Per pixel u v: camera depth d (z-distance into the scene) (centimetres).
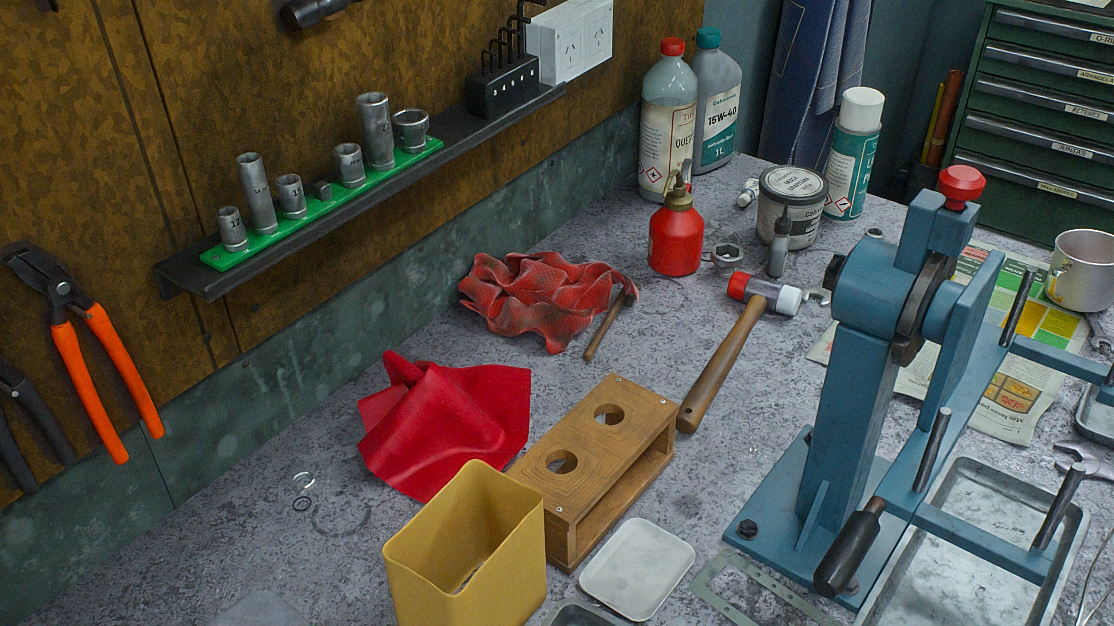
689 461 104.9
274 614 90.0
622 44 134.8
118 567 94.5
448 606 75.0
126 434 91.4
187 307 89.5
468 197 118.8
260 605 90.8
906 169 300.8
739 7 168.7
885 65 253.3
